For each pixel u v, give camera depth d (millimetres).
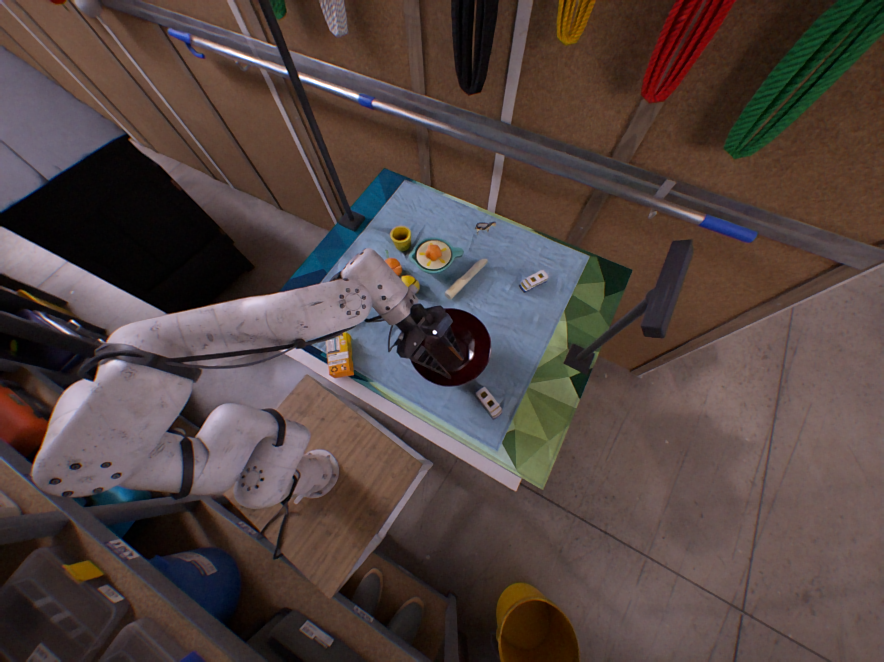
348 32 887
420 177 1227
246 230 2083
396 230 904
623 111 725
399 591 1244
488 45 701
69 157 1117
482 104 871
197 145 1947
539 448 724
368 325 847
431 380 708
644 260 1038
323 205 1797
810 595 1307
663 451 1525
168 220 1455
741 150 640
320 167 1487
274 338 448
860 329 1734
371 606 1162
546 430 738
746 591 1316
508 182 1044
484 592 1334
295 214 2087
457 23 688
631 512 1432
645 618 1291
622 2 585
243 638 717
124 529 847
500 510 1446
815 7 491
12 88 1280
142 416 357
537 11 654
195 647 543
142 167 1268
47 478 336
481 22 672
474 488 1482
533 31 684
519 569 1361
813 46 489
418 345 612
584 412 1601
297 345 449
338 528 838
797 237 753
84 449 341
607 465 1507
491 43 699
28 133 1175
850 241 709
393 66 905
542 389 774
